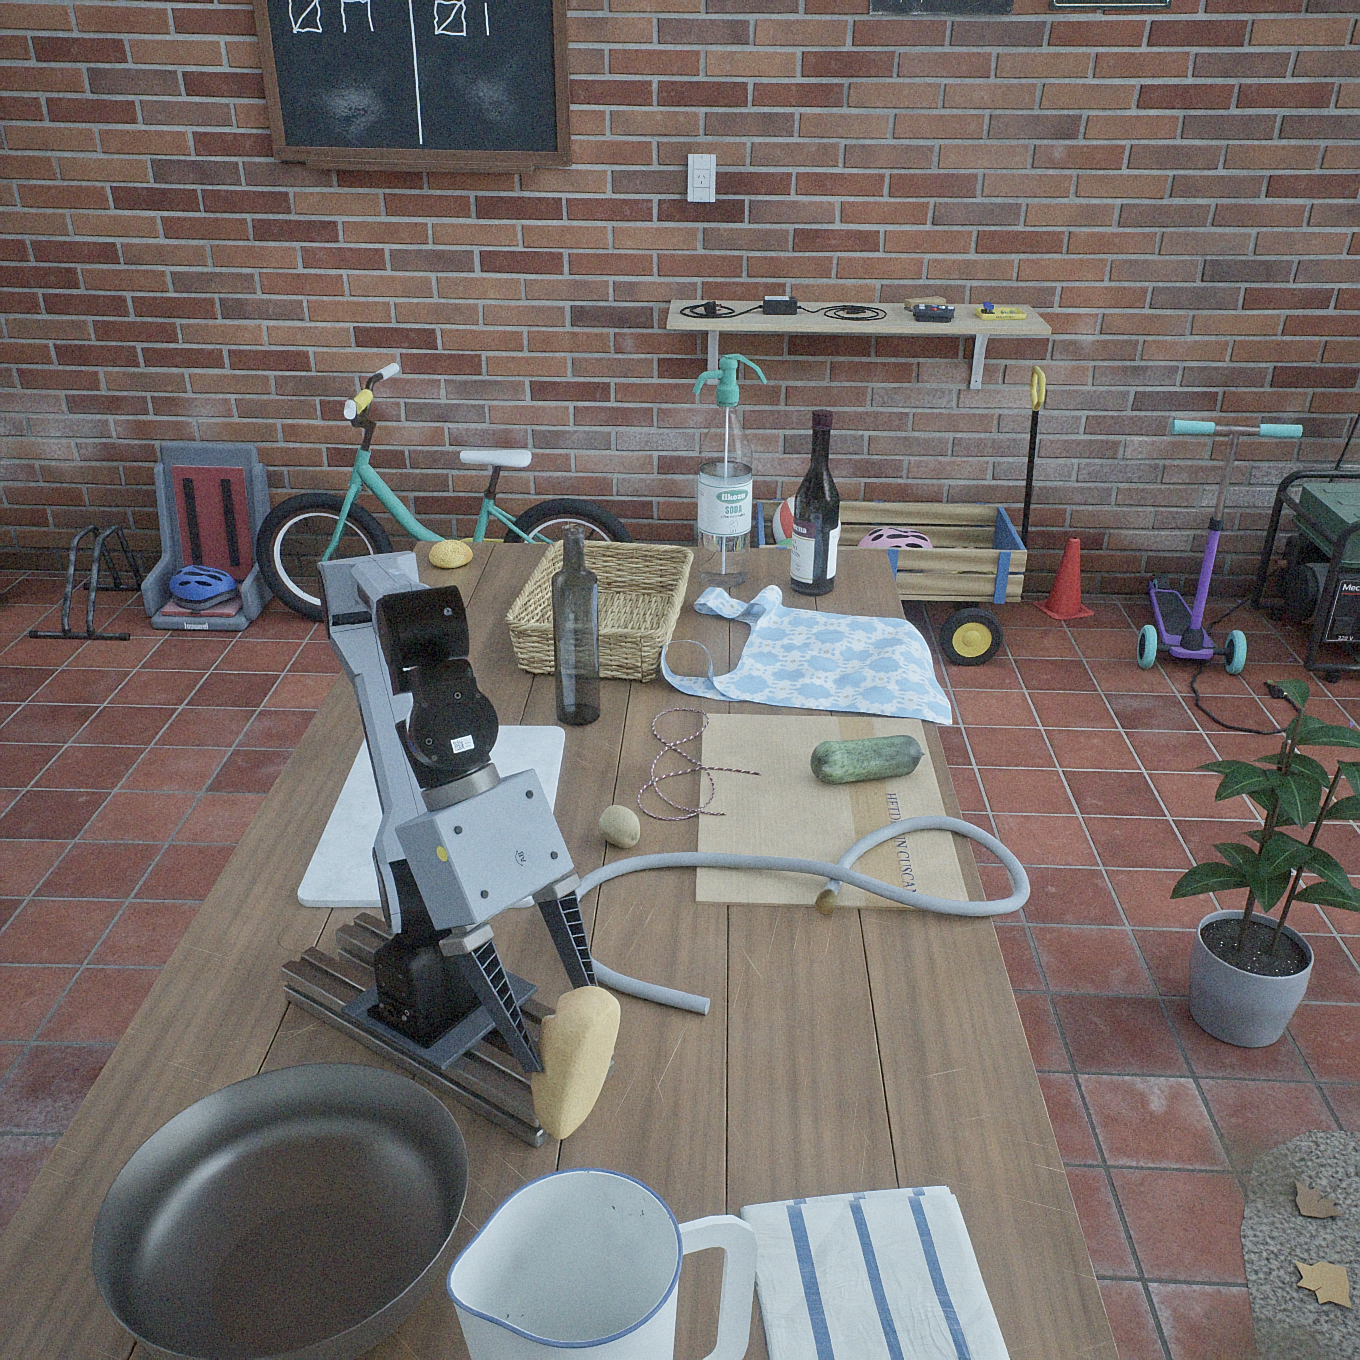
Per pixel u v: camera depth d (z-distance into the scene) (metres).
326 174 3.533
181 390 3.823
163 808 2.911
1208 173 3.467
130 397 3.837
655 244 3.586
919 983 1.290
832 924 1.372
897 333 3.682
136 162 3.536
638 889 1.422
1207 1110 2.148
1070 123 3.416
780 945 1.340
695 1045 1.210
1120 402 3.747
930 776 1.631
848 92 3.402
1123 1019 2.334
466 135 3.462
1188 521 3.906
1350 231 3.524
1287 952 2.264
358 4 3.331
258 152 3.513
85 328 3.749
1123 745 3.202
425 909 1.114
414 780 1.159
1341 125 3.401
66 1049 2.246
